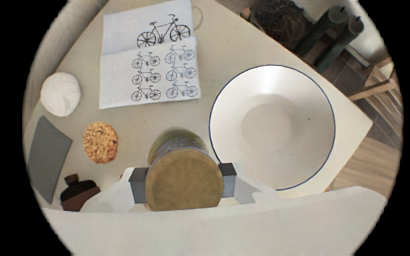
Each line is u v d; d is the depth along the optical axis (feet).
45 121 0.983
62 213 0.187
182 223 0.192
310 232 0.178
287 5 2.991
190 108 0.912
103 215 0.196
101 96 0.908
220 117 0.788
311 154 0.744
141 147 0.929
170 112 0.922
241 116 0.858
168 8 0.922
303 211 0.208
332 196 0.232
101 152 0.911
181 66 0.870
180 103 0.919
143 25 0.936
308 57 3.569
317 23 2.934
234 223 0.193
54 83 0.810
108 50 0.945
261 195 0.272
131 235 0.172
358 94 2.965
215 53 0.914
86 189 0.859
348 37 2.611
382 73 2.913
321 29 2.909
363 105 3.389
